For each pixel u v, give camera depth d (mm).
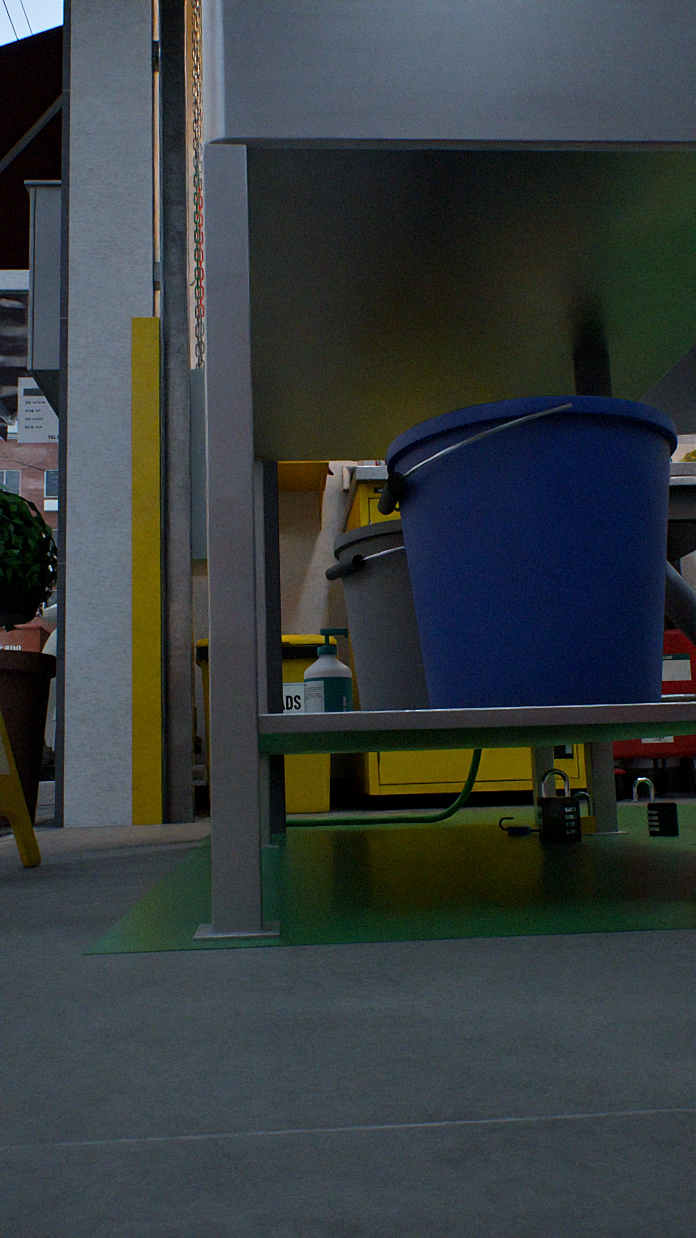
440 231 912
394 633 1247
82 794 2210
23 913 843
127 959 620
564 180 838
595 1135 306
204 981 548
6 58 3676
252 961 600
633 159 811
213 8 793
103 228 2412
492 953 601
